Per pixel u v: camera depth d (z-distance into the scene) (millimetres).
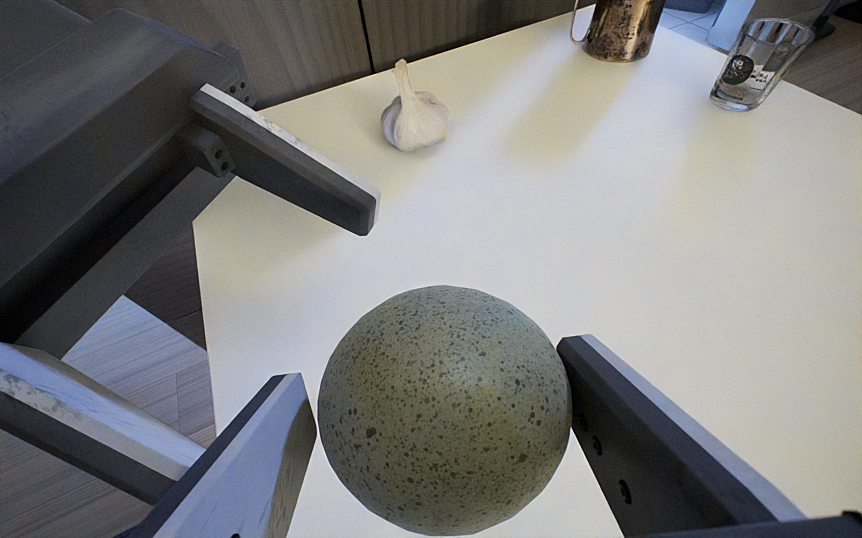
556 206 282
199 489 56
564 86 378
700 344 211
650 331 218
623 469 62
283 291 257
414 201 298
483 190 299
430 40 570
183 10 421
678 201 275
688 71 375
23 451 926
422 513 70
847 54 1648
